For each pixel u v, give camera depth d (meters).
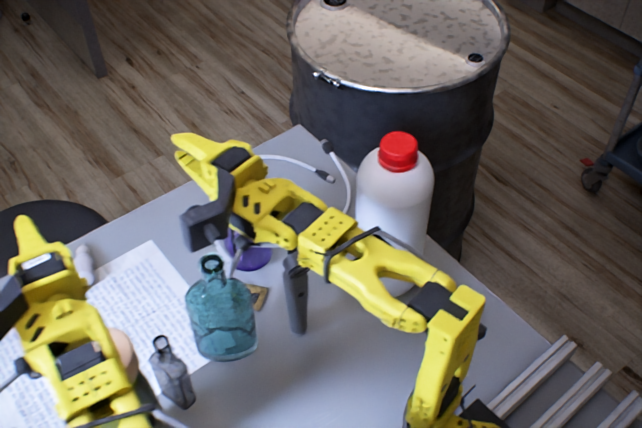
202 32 2.767
